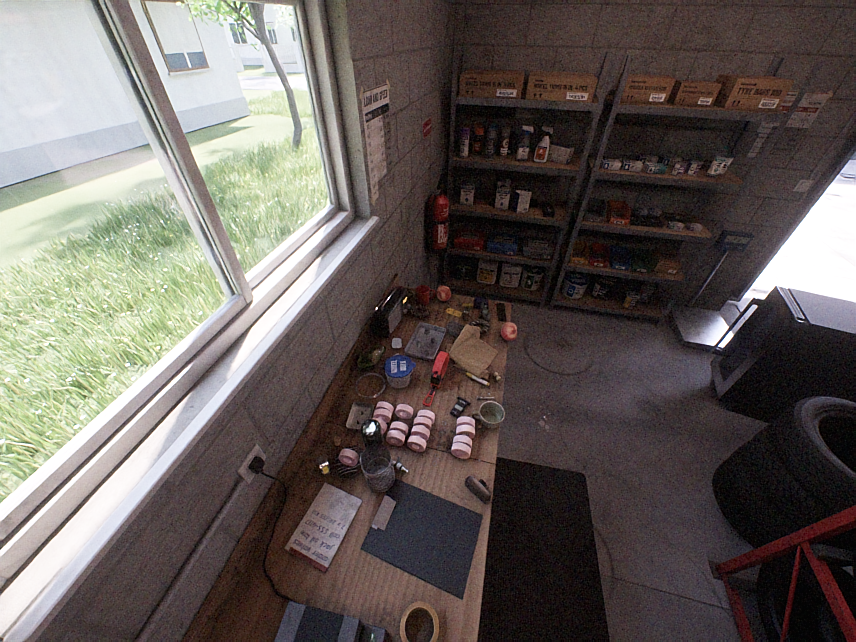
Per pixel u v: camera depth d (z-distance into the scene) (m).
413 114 1.809
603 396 2.464
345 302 1.371
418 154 2.029
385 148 1.496
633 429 2.259
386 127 1.467
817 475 1.378
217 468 0.810
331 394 1.329
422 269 2.662
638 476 2.019
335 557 0.975
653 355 2.775
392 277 1.931
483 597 1.580
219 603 0.860
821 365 1.917
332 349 1.323
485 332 1.673
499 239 3.061
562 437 2.216
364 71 1.196
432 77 2.044
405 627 0.855
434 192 2.624
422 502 1.089
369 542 1.002
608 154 2.623
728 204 2.625
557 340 2.909
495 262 3.203
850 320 1.833
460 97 2.269
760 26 1.976
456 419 1.326
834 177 2.480
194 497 0.753
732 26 2.008
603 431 2.249
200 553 0.766
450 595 0.909
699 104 2.049
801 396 2.075
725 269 2.951
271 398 0.979
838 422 1.654
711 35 2.057
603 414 2.349
